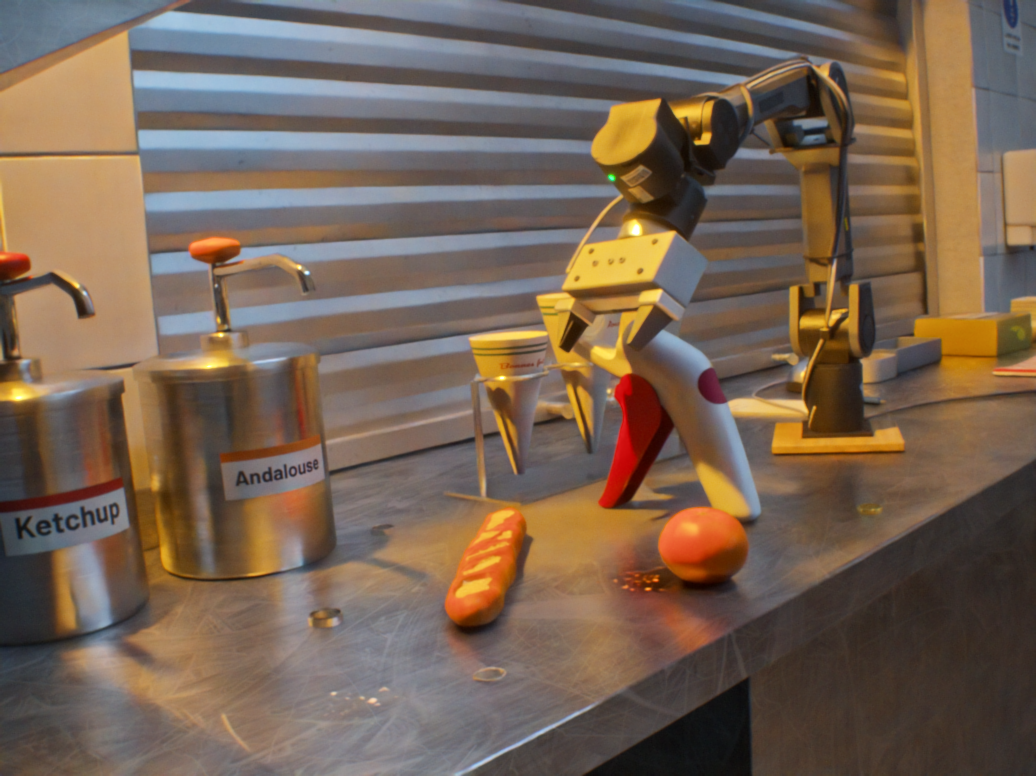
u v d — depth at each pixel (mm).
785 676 787
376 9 1346
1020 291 2601
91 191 936
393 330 1359
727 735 760
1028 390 1475
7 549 707
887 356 1745
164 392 841
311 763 527
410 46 1379
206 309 1175
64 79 911
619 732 595
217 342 882
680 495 1043
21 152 888
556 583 796
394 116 1365
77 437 728
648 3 1740
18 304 895
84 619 734
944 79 2395
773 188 2009
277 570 864
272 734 564
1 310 752
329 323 1288
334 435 1290
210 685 637
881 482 1031
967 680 1057
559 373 1576
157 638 726
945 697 1017
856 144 2252
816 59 2148
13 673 669
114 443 761
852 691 869
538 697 593
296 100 1258
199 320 1168
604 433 1415
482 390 1466
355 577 846
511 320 1511
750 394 1665
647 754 816
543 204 1556
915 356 1810
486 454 1326
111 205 951
